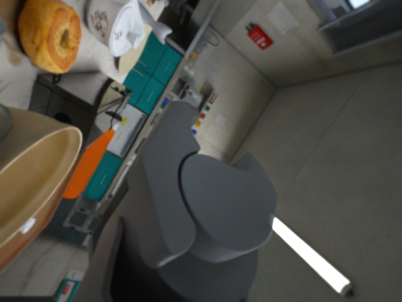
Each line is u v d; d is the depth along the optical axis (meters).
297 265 1.211
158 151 0.056
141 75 1.559
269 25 1.669
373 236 0.961
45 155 0.236
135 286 0.052
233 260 0.061
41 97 0.250
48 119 0.168
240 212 0.061
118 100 0.352
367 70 1.489
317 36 1.493
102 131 0.362
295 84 2.272
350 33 1.287
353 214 1.085
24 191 0.224
